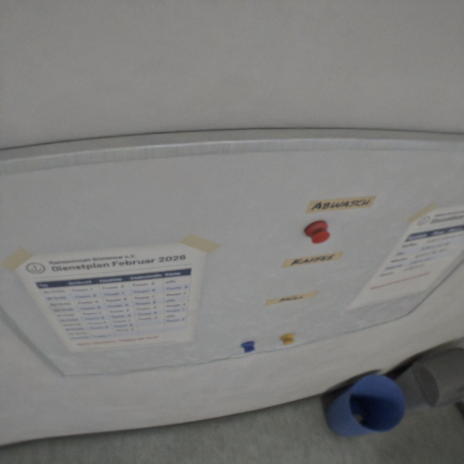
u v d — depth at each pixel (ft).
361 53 0.850
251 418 5.342
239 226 1.240
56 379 2.325
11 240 1.037
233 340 2.122
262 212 1.207
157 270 1.335
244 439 5.074
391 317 2.634
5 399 2.581
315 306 1.985
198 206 1.115
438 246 1.788
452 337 5.079
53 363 1.919
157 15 0.679
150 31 0.705
